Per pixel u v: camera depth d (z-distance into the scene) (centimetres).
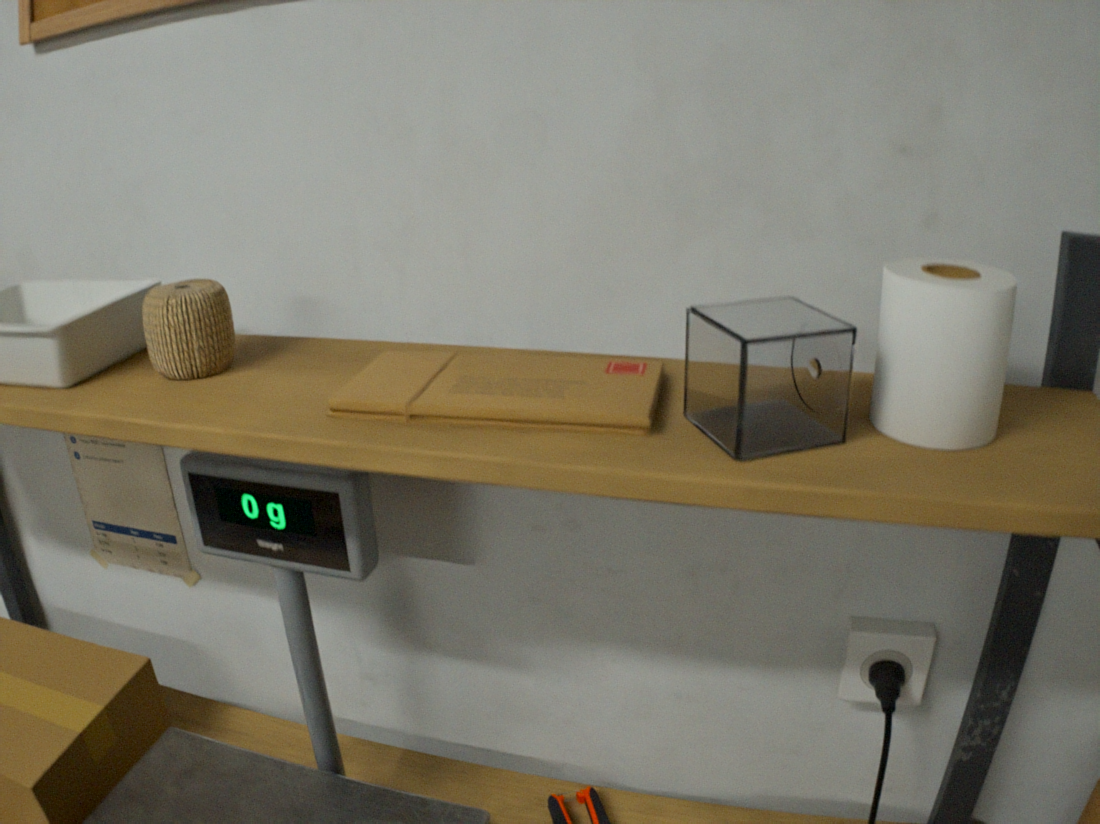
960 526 46.4
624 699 90.0
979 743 75.3
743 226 68.7
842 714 83.4
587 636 88.2
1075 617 72.3
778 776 88.6
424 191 75.1
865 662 77.2
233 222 81.6
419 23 69.4
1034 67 57.1
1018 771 80.2
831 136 64.0
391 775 95.7
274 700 106.4
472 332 78.9
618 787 95.4
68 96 81.7
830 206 66.1
